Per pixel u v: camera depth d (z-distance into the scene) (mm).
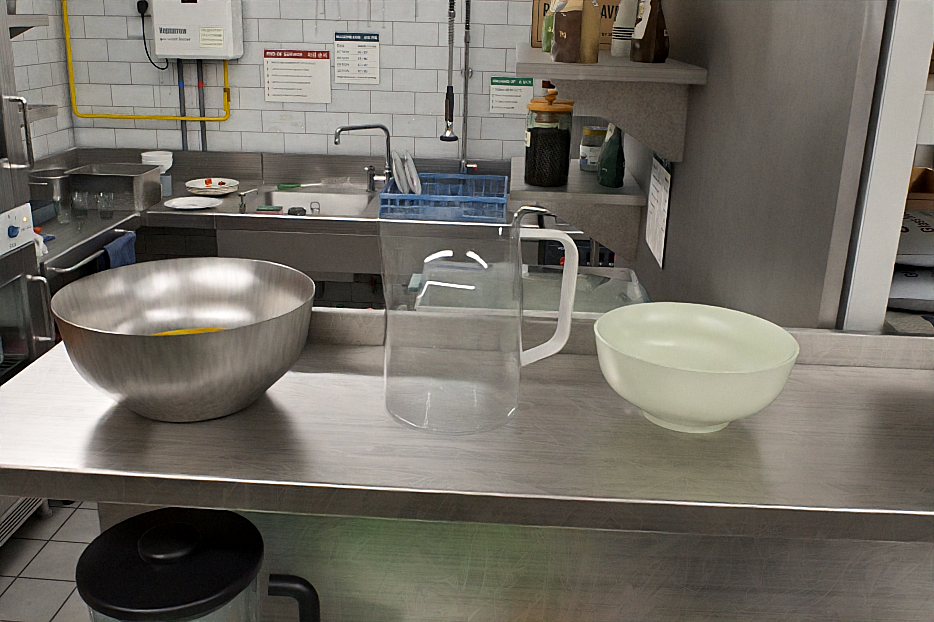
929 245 1090
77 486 576
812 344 780
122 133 4073
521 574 872
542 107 1802
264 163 4061
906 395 724
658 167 1668
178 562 692
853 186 756
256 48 3920
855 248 777
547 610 884
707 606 874
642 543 854
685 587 868
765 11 999
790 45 904
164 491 573
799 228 856
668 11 1643
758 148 1010
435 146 4020
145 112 4036
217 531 740
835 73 773
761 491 570
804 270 837
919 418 682
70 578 2641
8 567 2679
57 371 723
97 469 573
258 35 3902
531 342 794
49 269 2762
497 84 3911
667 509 558
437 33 3861
